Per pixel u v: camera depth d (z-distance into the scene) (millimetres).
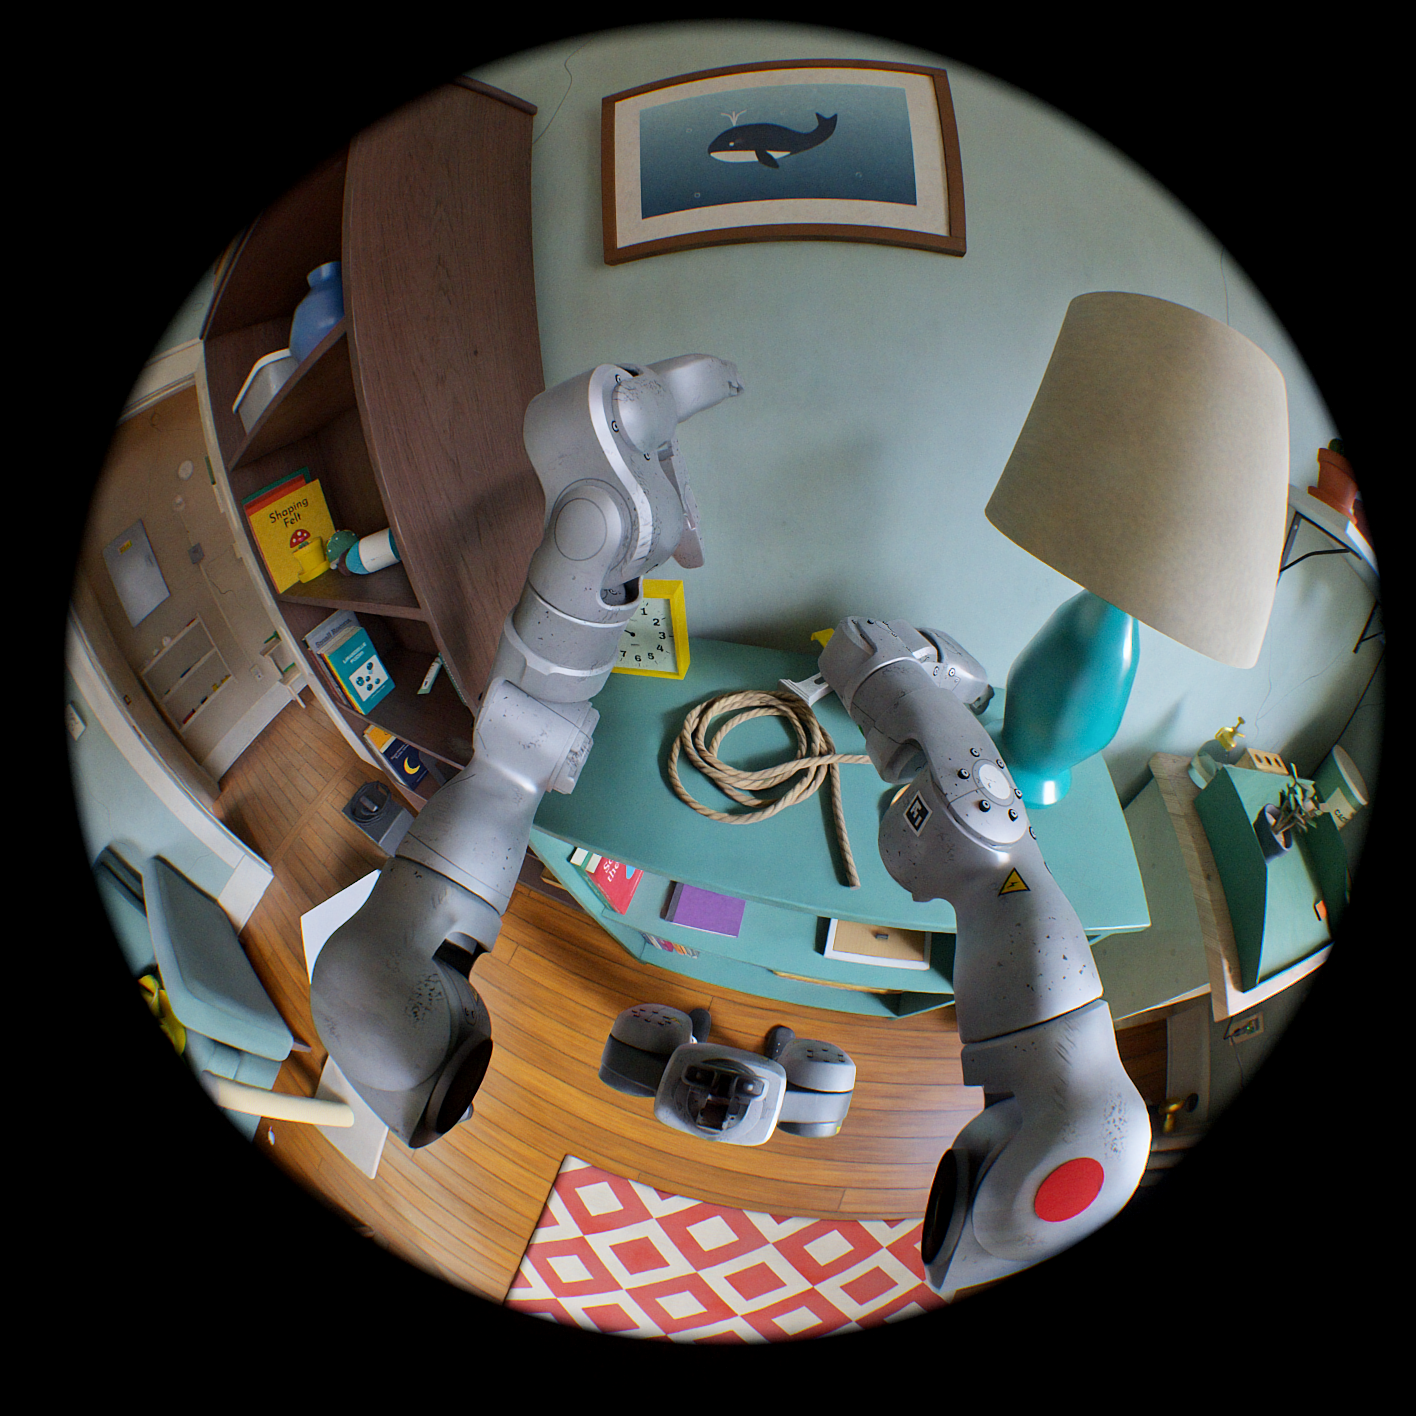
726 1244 325
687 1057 314
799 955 627
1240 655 120
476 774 196
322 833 1204
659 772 434
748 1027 853
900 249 247
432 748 658
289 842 1124
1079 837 323
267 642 1635
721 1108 223
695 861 353
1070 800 362
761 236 266
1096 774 383
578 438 138
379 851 1197
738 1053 327
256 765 1443
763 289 323
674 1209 416
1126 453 140
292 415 307
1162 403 106
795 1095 297
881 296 294
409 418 265
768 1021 864
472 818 167
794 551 533
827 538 508
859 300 305
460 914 135
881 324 316
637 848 363
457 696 775
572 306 371
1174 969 273
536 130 157
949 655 323
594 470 148
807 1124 278
